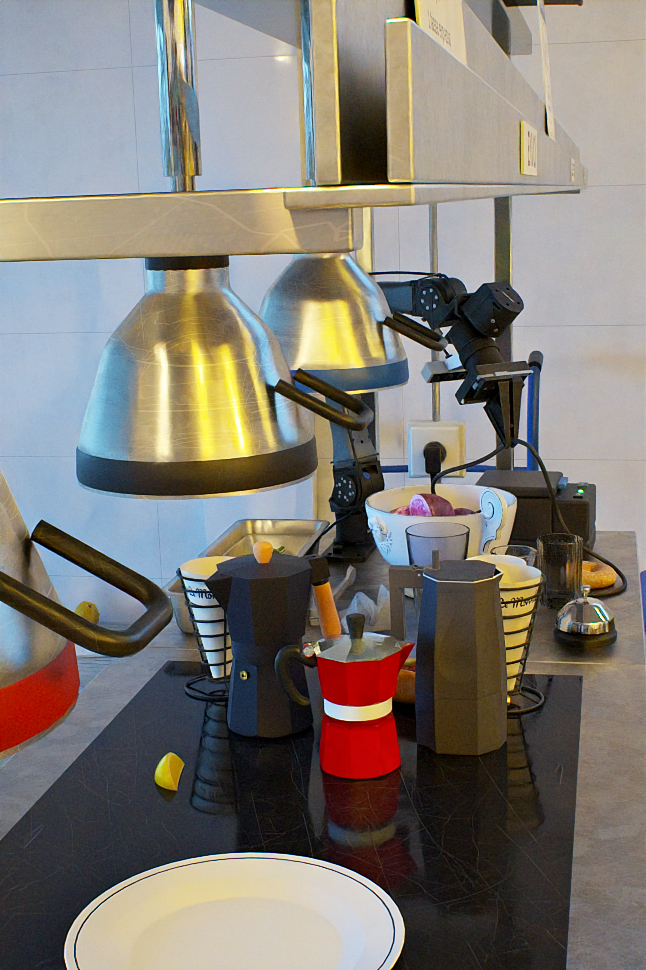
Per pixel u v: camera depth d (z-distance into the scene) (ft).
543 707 5.242
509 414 6.715
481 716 4.789
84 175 10.369
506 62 2.062
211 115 9.893
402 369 4.700
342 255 4.669
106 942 3.578
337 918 3.704
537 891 3.863
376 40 0.906
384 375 4.612
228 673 5.555
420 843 4.178
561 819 4.302
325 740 4.698
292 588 4.925
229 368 3.074
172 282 3.137
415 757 4.820
